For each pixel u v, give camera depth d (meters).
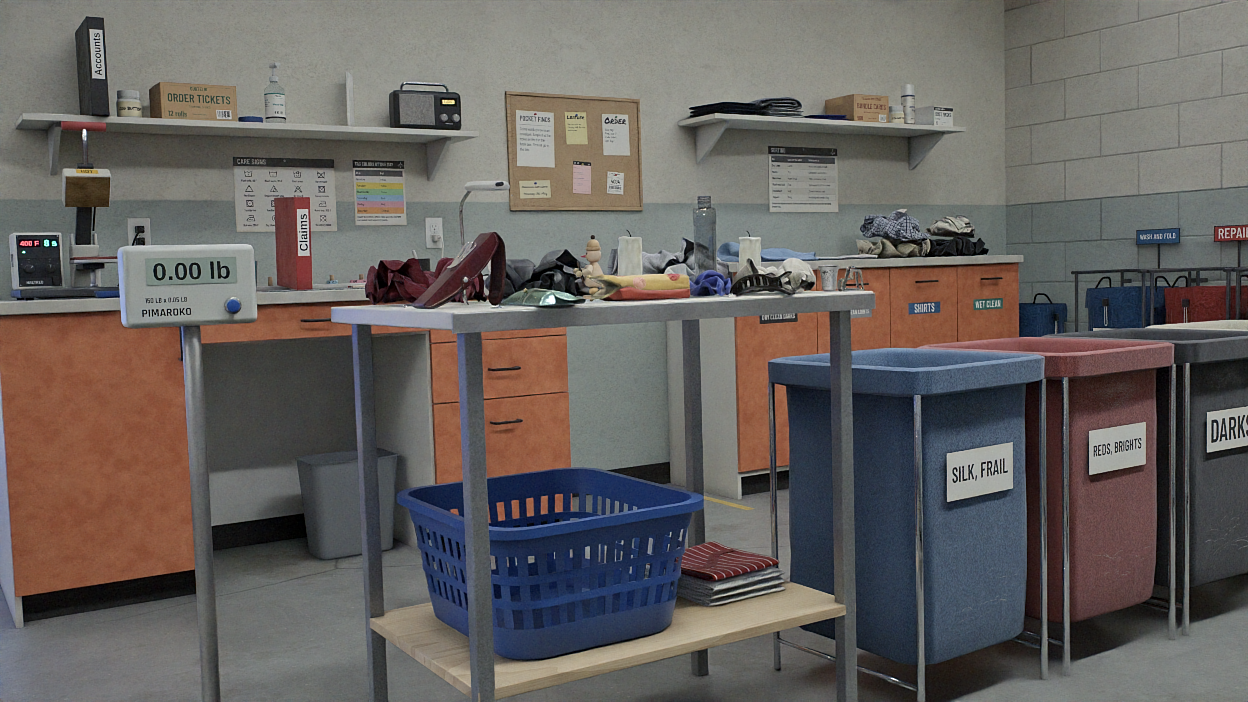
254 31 4.064
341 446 4.281
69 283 3.787
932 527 2.363
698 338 2.620
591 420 4.859
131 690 2.683
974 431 2.426
